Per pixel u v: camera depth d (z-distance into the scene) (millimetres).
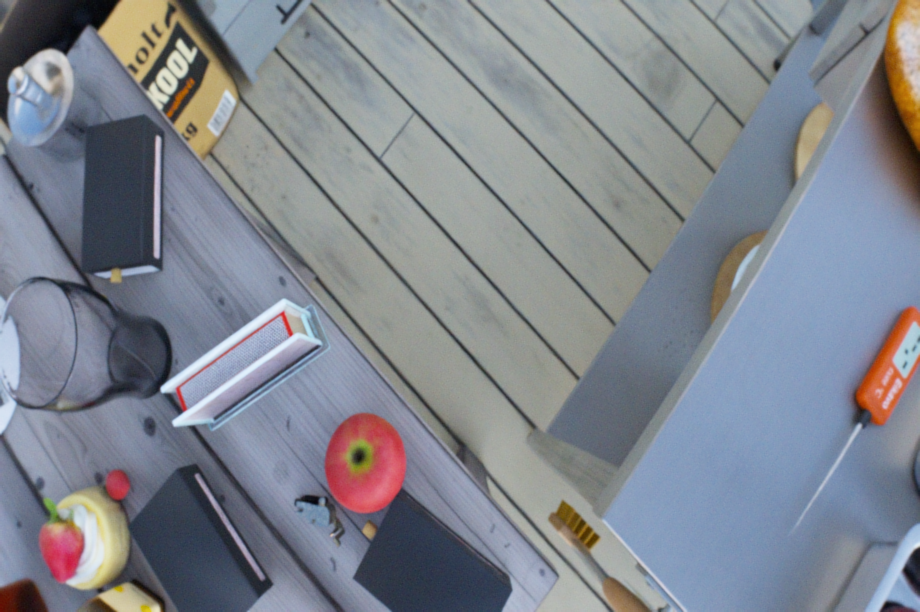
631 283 1367
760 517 458
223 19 1173
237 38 1248
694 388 471
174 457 507
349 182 1409
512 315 1366
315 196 1408
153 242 507
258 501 501
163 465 507
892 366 451
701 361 478
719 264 1164
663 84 1416
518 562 490
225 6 1154
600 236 1381
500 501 1323
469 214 1394
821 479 460
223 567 456
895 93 475
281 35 1446
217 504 494
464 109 1422
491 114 1419
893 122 491
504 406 1345
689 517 461
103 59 551
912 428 461
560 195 1393
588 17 1440
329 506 486
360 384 509
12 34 955
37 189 538
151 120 510
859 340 471
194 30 1166
